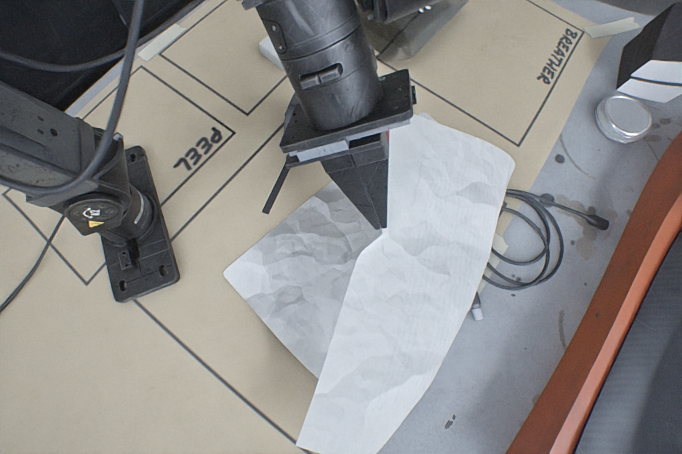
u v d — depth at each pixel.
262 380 0.376
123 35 1.519
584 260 0.429
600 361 0.332
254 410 0.366
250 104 0.493
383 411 0.314
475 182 0.367
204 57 0.518
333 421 0.313
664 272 0.362
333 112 0.249
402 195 0.346
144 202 0.402
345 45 0.225
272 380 0.377
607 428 0.311
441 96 0.505
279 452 0.353
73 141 0.272
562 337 0.398
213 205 0.441
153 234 0.416
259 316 0.396
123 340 0.385
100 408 0.360
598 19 0.576
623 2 1.857
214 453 0.350
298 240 0.421
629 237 0.421
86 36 1.373
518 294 0.414
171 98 0.493
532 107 0.504
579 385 0.329
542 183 0.464
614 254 0.429
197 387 0.372
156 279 0.399
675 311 0.349
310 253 0.409
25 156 0.214
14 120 0.223
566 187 0.463
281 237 0.426
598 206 0.455
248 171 0.458
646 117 0.480
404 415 0.321
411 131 0.361
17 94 0.233
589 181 0.467
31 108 0.239
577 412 0.316
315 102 0.248
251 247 0.423
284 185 0.453
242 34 0.535
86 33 1.365
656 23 0.511
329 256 0.398
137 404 0.363
